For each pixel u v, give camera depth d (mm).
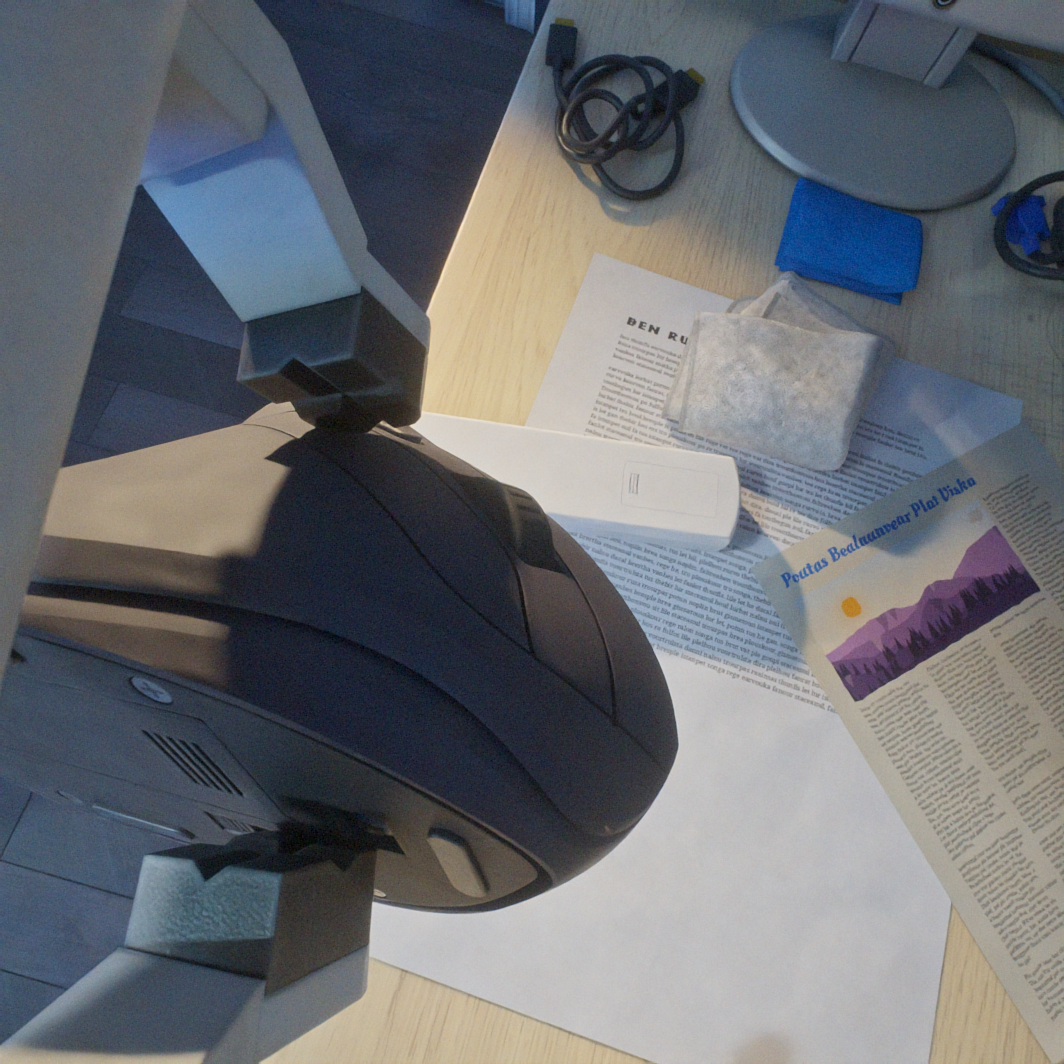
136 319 1184
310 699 54
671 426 387
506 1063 292
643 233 425
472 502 84
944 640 363
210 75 54
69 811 954
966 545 380
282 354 76
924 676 356
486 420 379
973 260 441
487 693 58
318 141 67
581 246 419
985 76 491
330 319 75
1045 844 337
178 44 51
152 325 1183
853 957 315
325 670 55
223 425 1140
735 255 426
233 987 54
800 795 334
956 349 419
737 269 423
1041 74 497
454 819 58
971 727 350
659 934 311
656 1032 300
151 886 61
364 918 66
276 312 78
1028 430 406
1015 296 435
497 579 69
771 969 311
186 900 59
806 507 379
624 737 69
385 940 301
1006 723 353
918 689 354
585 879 315
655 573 361
